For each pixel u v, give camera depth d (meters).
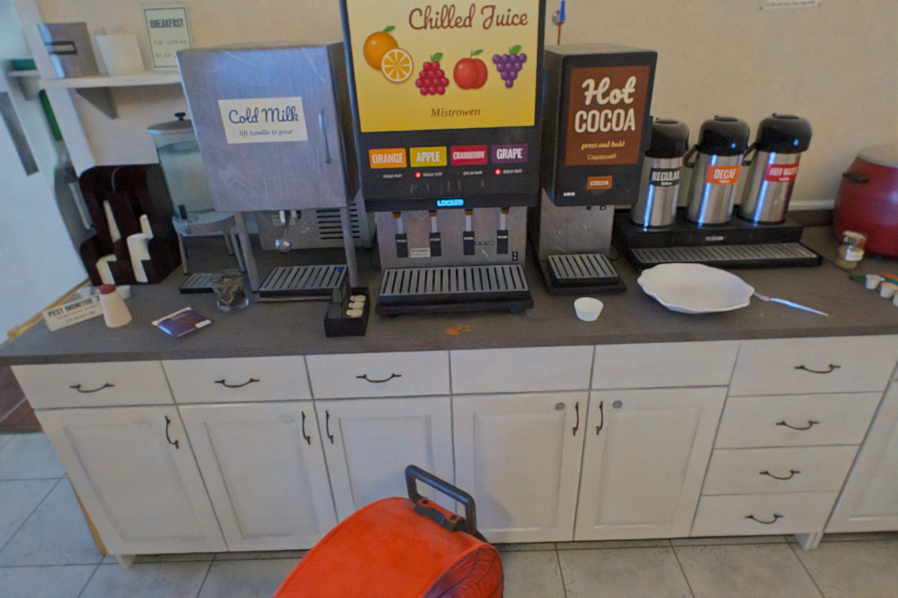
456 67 1.083
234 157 1.305
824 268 1.570
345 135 1.355
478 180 1.195
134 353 1.303
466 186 1.202
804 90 1.681
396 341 1.299
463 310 1.356
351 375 1.377
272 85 1.227
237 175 1.326
